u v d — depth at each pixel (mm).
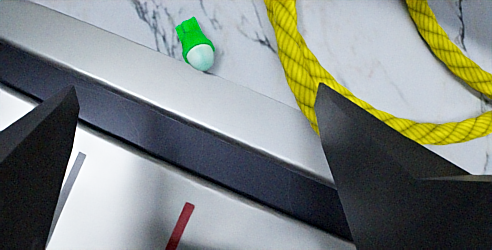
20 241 86
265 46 158
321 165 151
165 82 156
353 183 108
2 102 154
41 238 97
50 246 144
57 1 161
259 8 161
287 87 155
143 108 165
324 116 123
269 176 161
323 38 159
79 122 155
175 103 155
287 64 141
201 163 162
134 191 149
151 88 156
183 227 146
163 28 159
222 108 155
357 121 103
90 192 148
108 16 160
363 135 100
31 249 91
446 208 71
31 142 90
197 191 149
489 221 59
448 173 82
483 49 160
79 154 150
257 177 161
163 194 149
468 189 65
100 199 148
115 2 161
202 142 163
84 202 147
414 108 155
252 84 155
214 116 154
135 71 157
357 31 160
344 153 111
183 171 152
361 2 163
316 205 160
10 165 81
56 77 167
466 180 66
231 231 147
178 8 161
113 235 145
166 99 155
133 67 157
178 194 149
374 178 96
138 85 156
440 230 73
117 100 166
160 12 160
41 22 160
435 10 163
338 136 114
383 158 92
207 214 148
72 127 115
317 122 130
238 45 158
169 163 158
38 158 94
